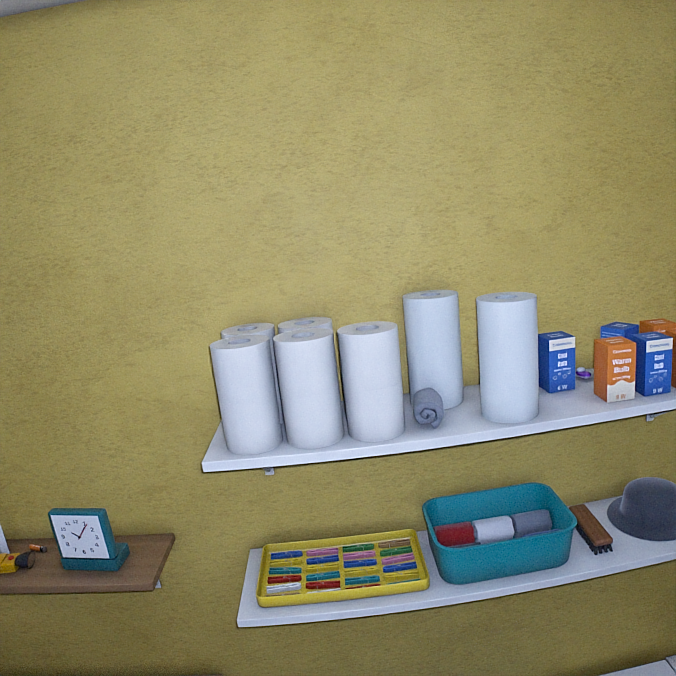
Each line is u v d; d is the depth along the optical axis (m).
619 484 1.281
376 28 1.058
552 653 1.374
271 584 1.105
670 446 1.271
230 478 1.219
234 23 1.040
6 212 1.082
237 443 0.954
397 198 1.125
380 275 1.153
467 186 1.128
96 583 1.043
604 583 1.338
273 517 1.243
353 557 1.174
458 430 0.969
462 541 1.149
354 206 1.124
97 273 1.119
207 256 1.126
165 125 1.071
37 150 1.063
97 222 1.099
